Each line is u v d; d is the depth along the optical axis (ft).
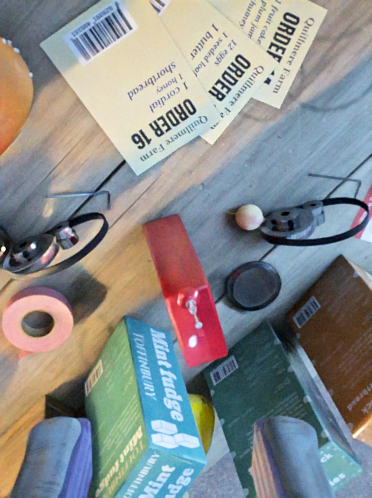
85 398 1.791
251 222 1.656
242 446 1.633
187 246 1.483
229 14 1.468
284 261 1.810
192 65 1.503
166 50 1.474
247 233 1.745
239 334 1.898
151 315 1.808
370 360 1.550
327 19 1.519
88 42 1.434
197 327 1.277
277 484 0.422
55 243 1.604
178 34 1.464
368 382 1.521
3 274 1.663
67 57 1.441
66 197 1.599
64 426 0.469
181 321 1.385
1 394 1.833
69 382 1.860
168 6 1.432
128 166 1.592
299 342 1.789
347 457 1.502
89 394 1.777
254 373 1.776
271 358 1.769
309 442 0.462
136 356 1.638
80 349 1.814
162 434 1.422
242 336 1.903
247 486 1.540
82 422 0.482
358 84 1.609
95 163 1.573
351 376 1.573
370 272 1.885
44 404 1.823
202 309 1.381
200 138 1.594
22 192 1.571
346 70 1.586
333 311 1.742
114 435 1.535
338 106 1.626
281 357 1.745
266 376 1.737
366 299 1.664
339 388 1.584
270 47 1.521
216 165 1.636
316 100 1.607
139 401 1.488
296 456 0.444
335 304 1.749
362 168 1.721
